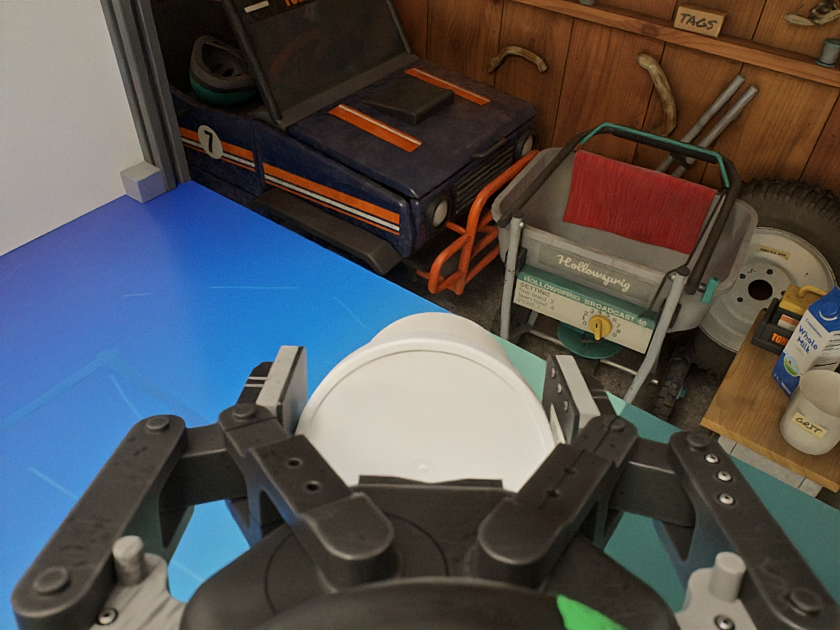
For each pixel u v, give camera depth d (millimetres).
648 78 1805
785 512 590
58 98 784
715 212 1524
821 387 1244
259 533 144
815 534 575
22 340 706
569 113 2001
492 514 119
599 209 1653
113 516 125
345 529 114
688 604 125
